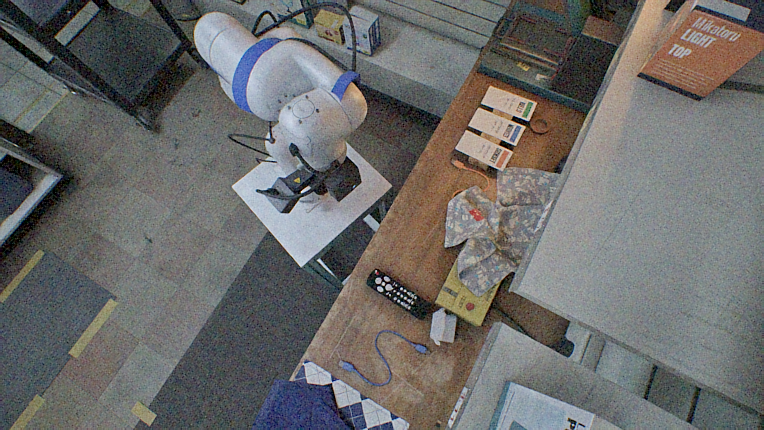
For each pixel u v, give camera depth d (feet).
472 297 2.751
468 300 2.746
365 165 3.450
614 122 1.402
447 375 2.721
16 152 5.647
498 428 1.000
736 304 1.161
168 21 6.126
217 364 5.290
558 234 1.272
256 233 5.938
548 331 2.778
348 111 1.494
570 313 1.183
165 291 5.712
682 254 1.223
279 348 5.310
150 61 6.450
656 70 1.398
